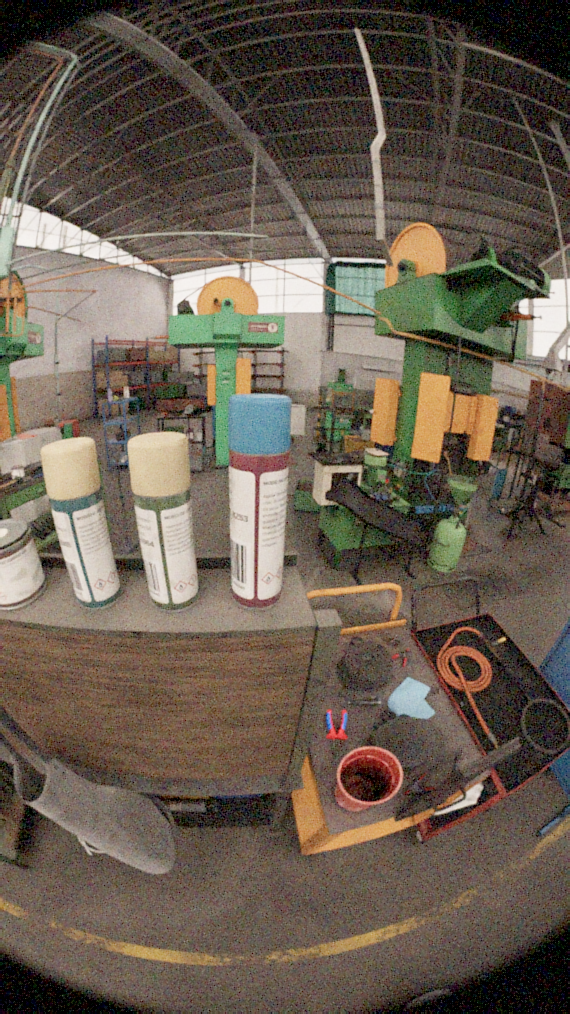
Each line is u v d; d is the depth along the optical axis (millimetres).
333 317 13672
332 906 559
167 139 4841
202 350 16425
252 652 359
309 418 12572
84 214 8099
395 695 925
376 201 1806
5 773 597
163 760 473
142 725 412
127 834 480
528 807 746
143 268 13530
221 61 1861
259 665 371
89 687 365
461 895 431
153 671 358
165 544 325
